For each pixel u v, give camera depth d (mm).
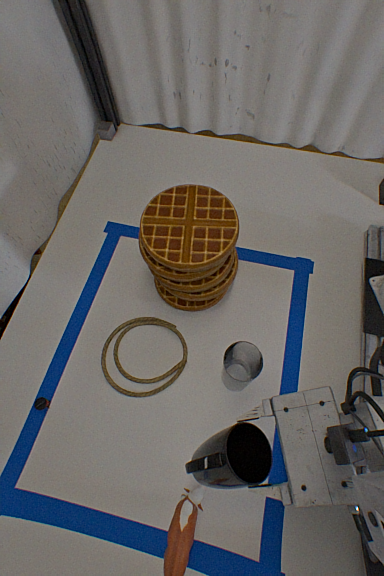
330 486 376
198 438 614
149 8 705
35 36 657
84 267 775
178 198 578
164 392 650
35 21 660
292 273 756
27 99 667
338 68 730
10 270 702
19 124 666
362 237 792
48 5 706
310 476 387
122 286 752
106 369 667
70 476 591
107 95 868
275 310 718
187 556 493
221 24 694
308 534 548
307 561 536
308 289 737
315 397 416
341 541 545
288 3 646
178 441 612
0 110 615
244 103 861
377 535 200
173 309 724
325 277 749
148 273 764
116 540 550
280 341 688
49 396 652
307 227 808
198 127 948
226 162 906
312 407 413
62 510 570
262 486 421
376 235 747
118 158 921
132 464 598
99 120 969
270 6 661
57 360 682
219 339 693
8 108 633
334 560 537
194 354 681
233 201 848
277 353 678
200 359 676
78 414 637
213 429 620
